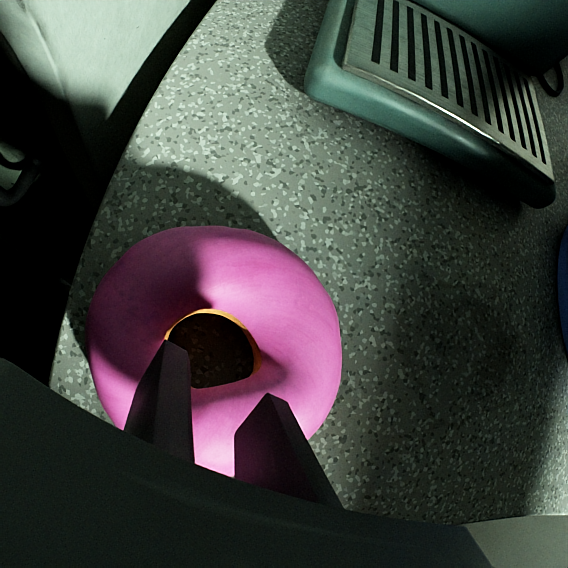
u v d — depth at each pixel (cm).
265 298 13.7
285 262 14.4
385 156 21.2
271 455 8.8
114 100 19.7
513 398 20.3
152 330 12.7
